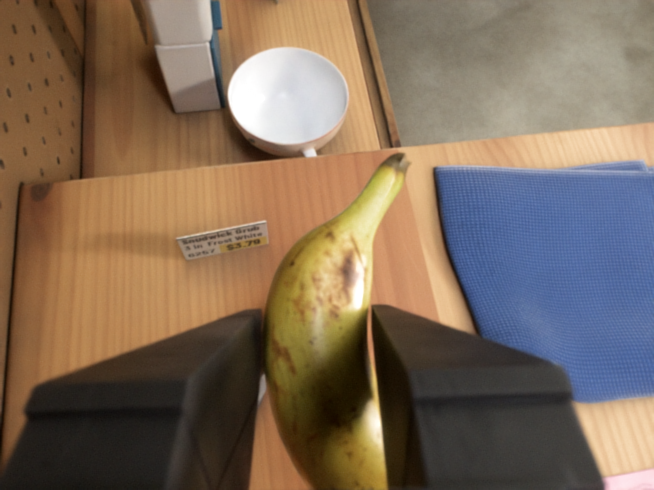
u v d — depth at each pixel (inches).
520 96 55.10
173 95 17.82
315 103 18.55
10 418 10.84
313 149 16.40
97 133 18.17
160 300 12.00
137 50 19.67
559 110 54.71
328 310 6.40
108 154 17.88
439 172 13.64
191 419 3.50
